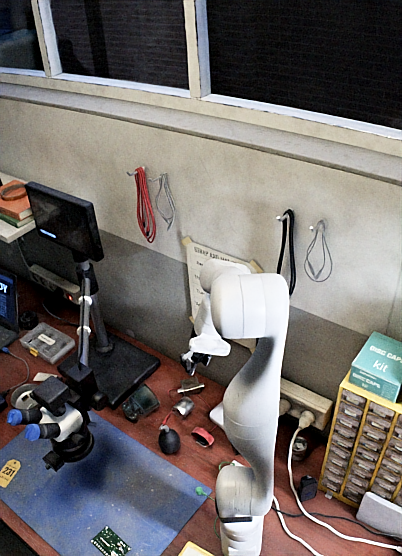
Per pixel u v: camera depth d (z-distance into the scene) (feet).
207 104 3.556
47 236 4.354
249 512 2.818
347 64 12.885
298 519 3.675
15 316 5.418
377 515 3.426
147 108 3.806
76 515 3.777
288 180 3.088
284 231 3.225
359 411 3.149
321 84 13.687
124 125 3.732
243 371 2.491
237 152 3.216
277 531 3.608
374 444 3.189
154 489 3.954
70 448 3.523
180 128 3.410
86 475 4.080
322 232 3.050
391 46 11.877
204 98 3.586
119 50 17.598
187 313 4.561
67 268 5.562
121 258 4.751
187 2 3.188
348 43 12.534
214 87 16.008
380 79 12.552
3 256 6.571
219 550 3.513
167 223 4.046
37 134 4.518
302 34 13.179
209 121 3.480
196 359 3.878
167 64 16.644
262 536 3.583
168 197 3.750
